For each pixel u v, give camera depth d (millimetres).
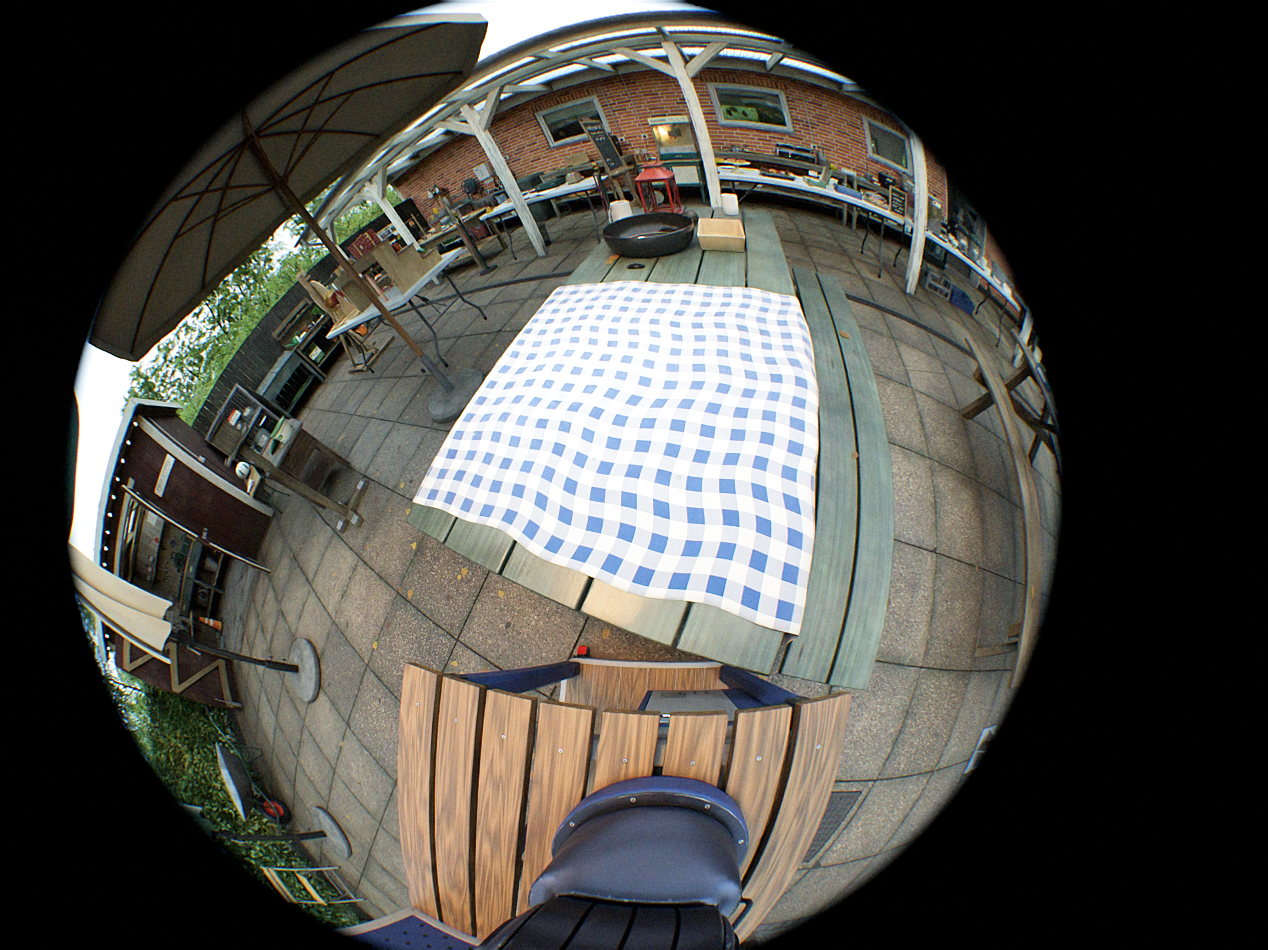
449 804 238
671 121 1705
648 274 759
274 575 2107
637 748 231
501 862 176
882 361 1050
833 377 714
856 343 723
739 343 529
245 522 2268
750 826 134
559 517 492
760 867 86
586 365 637
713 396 495
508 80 852
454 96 972
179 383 6878
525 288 2600
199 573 2502
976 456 554
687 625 356
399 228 2836
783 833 109
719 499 415
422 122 1429
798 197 1866
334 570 1747
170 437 1307
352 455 2309
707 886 56
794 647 487
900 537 737
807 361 447
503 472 575
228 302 6931
